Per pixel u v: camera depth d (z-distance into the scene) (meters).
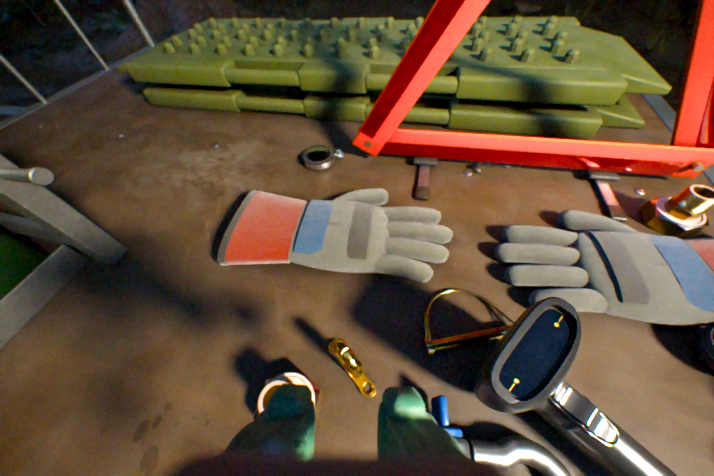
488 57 0.417
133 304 0.290
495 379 0.143
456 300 0.271
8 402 0.238
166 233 0.351
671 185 0.348
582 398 0.164
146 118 0.549
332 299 0.280
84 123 0.552
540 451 0.183
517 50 0.432
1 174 0.216
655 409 0.207
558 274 0.255
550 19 0.484
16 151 0.501
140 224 0.364
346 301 0.277
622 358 0.230
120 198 0.400
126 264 0.324
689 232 0.292
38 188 0.248
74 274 0.318
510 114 0.415
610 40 0.475
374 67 0.452
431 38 0.272
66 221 0.271
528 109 0.420
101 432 0.220
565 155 0.345
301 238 0.290
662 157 0.322
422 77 0.303
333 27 0.570
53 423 0.226
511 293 0.272
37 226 0.281
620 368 0.225
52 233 0.282
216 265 0.315
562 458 0.193
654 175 0.361
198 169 0.432
